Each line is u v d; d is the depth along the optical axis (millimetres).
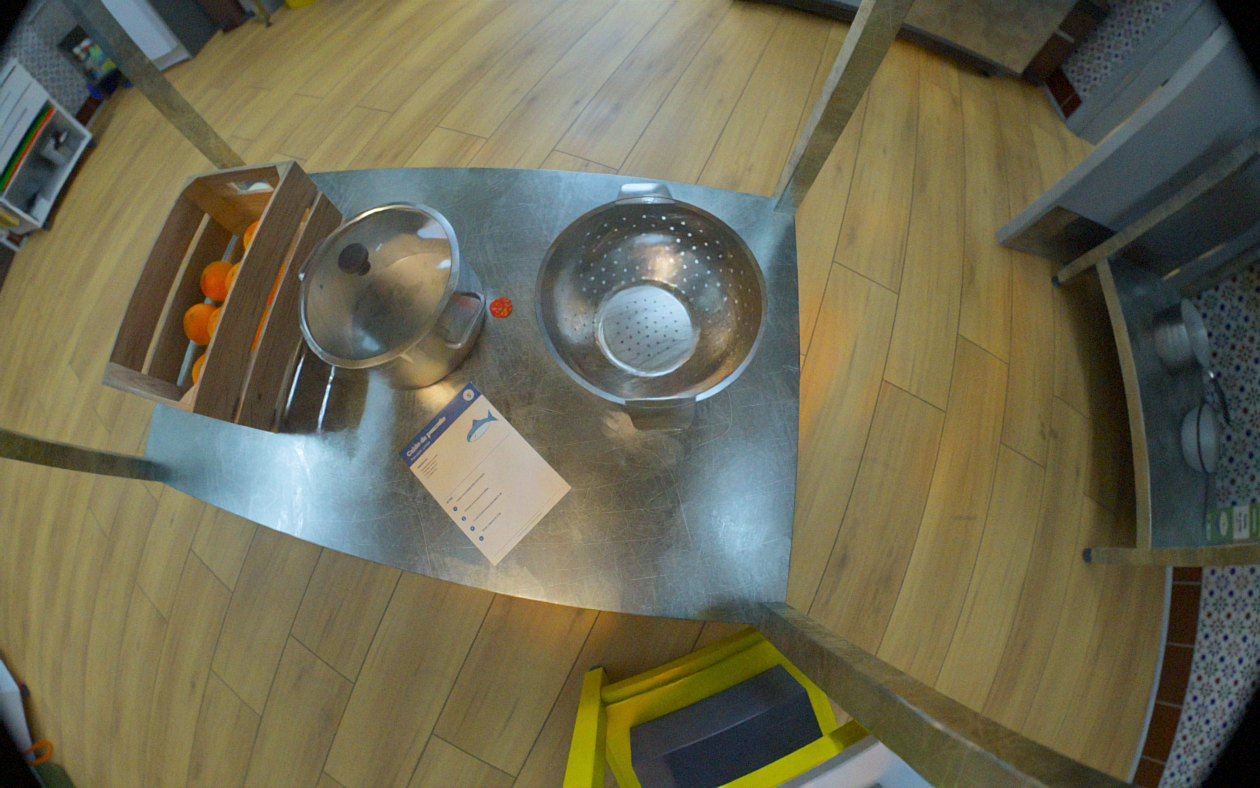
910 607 687
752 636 563
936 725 167
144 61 351
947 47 1109
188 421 554
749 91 1042
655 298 597
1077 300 889
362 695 634
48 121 787
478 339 595
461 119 1003
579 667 667
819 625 391
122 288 883
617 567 515
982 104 1108
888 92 1078
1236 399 499
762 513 533
